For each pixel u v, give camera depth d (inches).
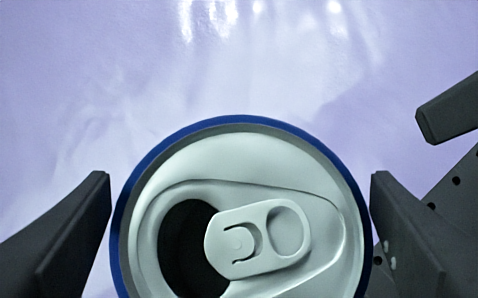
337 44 18.63
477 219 17.38
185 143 6.09
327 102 18.16
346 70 18.42
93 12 18.78
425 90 18.31
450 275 4.21
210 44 18.56
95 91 18.12
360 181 17.57
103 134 17.79
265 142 6.16
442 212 17.41
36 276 4.14
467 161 17.81
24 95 18.06
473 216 17.40
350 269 5.99
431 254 4.55
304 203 6.09
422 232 4.94
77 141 17.73
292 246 6.02
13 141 17.69
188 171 6.07
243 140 6.15
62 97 18.06
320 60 18.49
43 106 17.98
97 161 17.59
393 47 18.64
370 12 18.93
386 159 17.75
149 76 18.27
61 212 5.20
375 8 18.97
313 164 6.14
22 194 17.29
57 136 17.75
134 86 18.18
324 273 5.97
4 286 3.82
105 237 17.03
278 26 18.75
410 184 17.57
